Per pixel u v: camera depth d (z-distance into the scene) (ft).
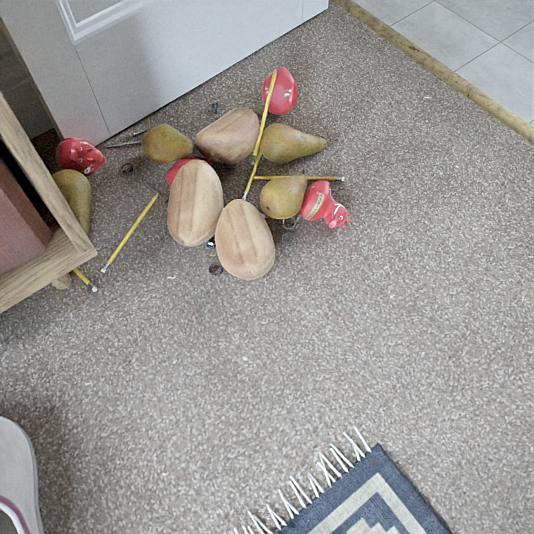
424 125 3.431
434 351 2.654
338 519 2.264
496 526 2.259
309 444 2.437
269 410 2.517
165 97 3.484
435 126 3.424
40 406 2.548
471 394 2.543
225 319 2.760
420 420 2.484
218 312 2.782
